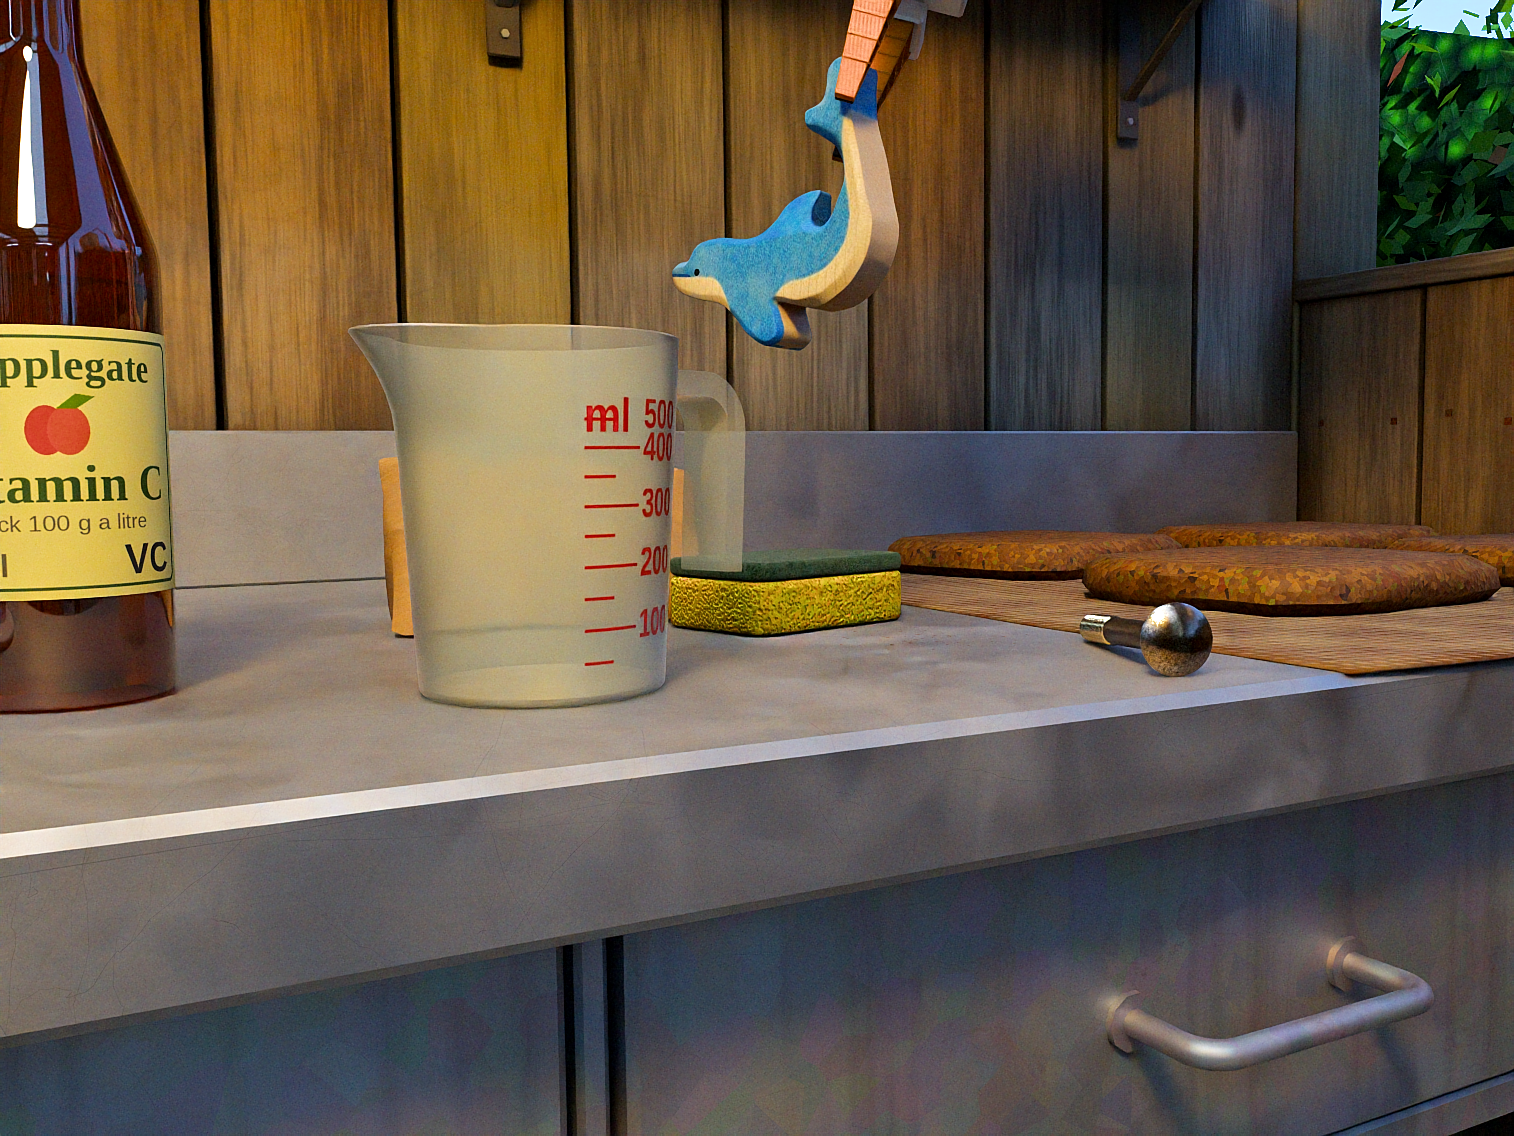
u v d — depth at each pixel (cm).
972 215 117.2
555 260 100.0
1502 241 229.5
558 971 37.5
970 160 116.8
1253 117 131.8
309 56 91.2
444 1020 36.0
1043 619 62.9
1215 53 129.0
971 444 114.4
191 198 88.3
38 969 28.2
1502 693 50.4
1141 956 47.6
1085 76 122.1
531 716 40.6
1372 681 47.1
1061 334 122.6
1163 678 46.2
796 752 36.5
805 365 110.3
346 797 31.2
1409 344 125.3
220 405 91.7
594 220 101.1
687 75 103.9
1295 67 134.0
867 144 57.6
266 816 30.2
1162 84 126.3
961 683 45.7
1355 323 130.2
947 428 117.4
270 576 88.8
